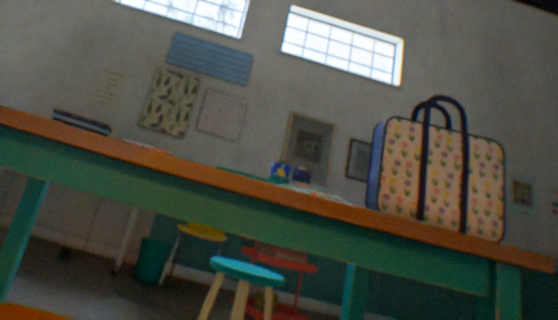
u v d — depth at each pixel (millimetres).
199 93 4232
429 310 3776
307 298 3668
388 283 3815
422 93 4603
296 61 4518
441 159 934
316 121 4292
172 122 4053
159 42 4368
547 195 4377
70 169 786
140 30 4385
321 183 4058
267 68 4439
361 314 1319
